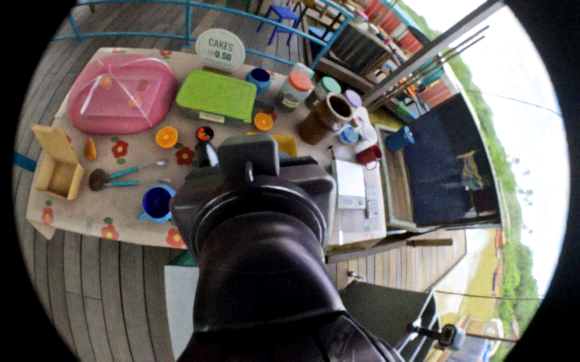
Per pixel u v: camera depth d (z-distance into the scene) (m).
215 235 0.053
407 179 2.435
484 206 1.282
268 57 1.678
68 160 0.270
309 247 0.051
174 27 1.366
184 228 0.079
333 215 0.099
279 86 0.727
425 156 2.113
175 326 0.432
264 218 0.058
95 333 0.502
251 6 2.050
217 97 0.491
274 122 0.663
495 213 1.146
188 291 0.498
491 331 2.229
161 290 0.870
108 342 0.530
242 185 0.067
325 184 0.089
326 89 0.634
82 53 0.802
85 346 0.405
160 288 0.871
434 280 2.292
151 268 0.884
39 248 0.439
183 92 0.443
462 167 1.583
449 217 1.694
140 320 0.724
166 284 0.471
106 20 0.945
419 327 0.335
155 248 0.936
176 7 1.440
